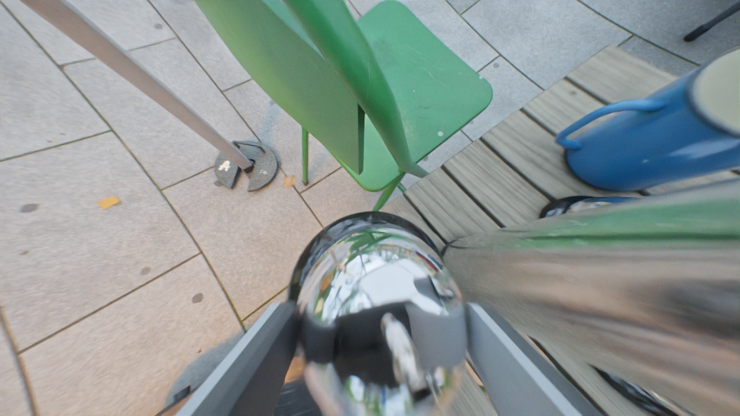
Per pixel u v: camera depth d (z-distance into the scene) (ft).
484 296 0.507
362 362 0.206
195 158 3.010
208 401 0.164
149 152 3.009
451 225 0.815
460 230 0.810
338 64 0.371
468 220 0.822
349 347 0.206
